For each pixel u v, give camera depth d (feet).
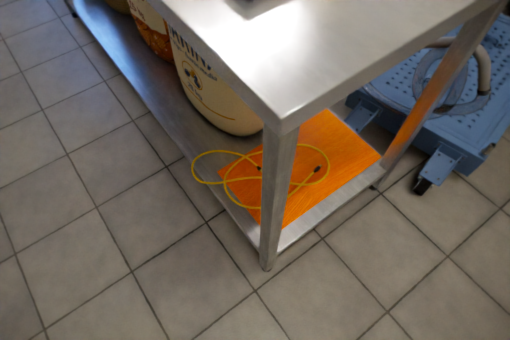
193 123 4.178
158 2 1.708
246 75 1.382
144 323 3.504
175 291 3.661
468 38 2.314
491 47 4.694
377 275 3.716
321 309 3.546
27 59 5.575
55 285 3.715
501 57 4.590
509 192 4.209
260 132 4.091
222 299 3.611
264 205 2.312
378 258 3.812
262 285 3.679
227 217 4.093
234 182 3.732
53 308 3.594
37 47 5.723
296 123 1.371
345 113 4.896
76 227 4.057
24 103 5.084
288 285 3.675
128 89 5.203
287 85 1.350
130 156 4.569
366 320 3.487
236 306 3.573
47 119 4.920
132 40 4.989
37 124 4.875
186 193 4.269
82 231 4.030
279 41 1.486
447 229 3.975
